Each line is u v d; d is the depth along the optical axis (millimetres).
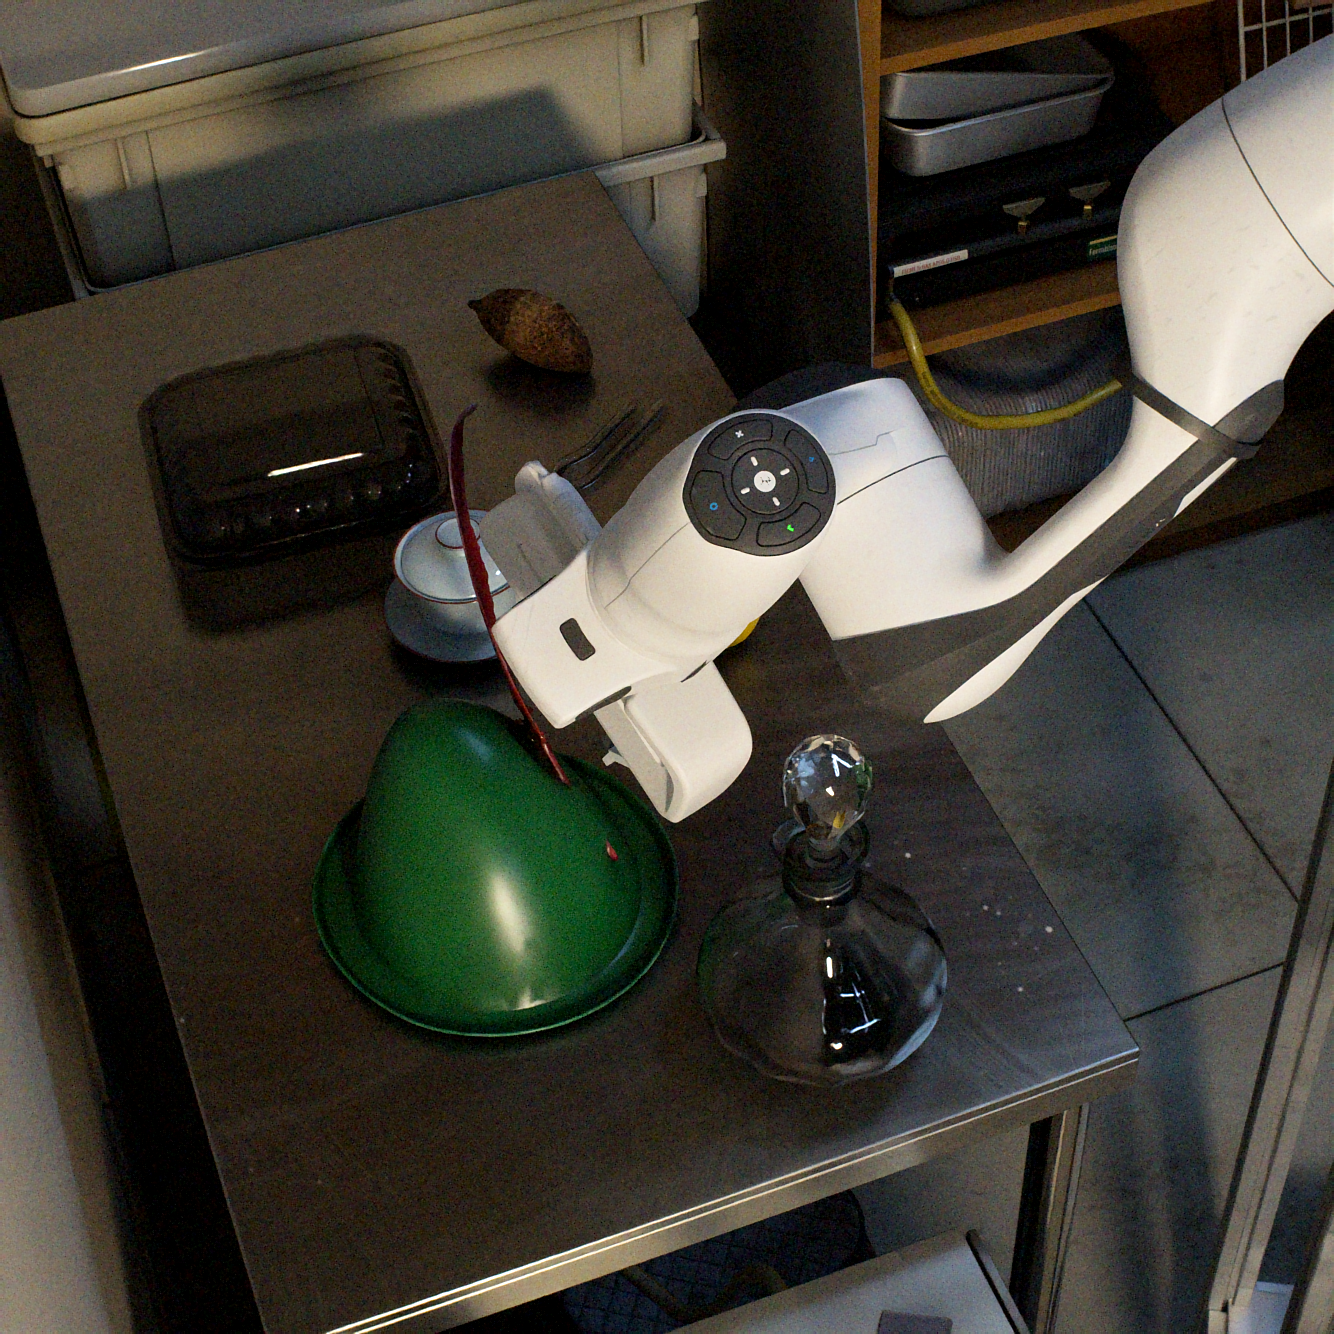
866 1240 2244
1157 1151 2496
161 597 1775
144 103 2223
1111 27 3051
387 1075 1468
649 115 2482
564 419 1900
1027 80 2592
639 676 1204
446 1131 1438
